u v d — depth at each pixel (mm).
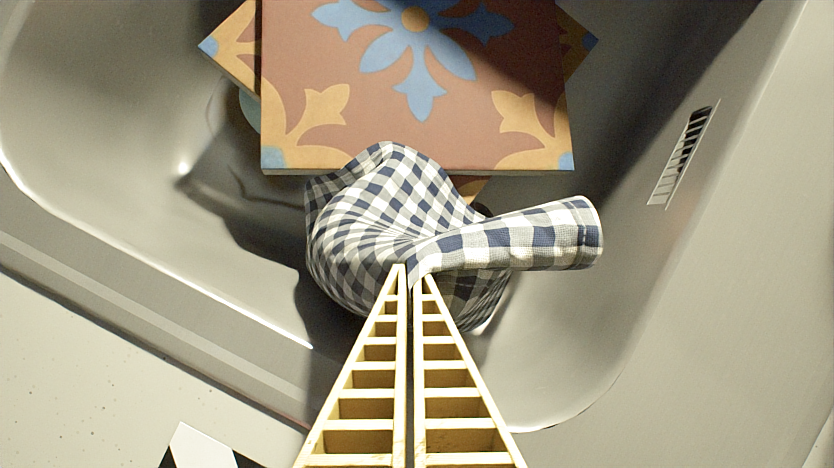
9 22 268
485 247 178
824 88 252
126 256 266
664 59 406
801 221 252
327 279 257
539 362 332
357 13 362
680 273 255
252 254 366
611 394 256
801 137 252
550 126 370
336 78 351
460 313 196
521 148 363
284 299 302
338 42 356
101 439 268
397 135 350
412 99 357
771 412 253
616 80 423
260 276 323
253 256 362
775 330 253
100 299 265
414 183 332
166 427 267
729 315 254
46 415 269
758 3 294
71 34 304
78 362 269
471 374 136
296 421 262
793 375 253
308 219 374
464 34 373
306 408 261
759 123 253
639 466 256
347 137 344
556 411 262
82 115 336
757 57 266
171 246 296
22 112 288
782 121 253
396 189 322
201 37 419
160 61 391
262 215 432
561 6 426
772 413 253
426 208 333
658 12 418
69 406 269
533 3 388
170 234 316
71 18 298
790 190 252
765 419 253
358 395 131
